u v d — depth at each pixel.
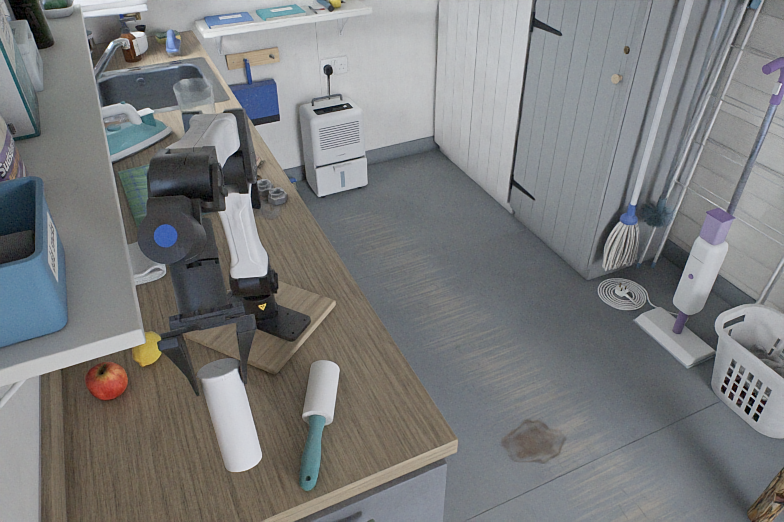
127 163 1.762
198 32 2.777
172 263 0.607
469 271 2.785
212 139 0.759
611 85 2.202
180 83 2.450
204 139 0.747
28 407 0.930
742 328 2.175
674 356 2.342
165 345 0.634
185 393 1.080
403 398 1.065
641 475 1.946
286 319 1.193
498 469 1.970
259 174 1.700
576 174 2.523
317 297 1.259
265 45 2.941
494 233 3.021
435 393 2.222
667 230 2.660
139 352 1.106
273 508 0.904
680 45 2.021
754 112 2.249
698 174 2.558
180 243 0.605
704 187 2.545
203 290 0.669
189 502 0.914
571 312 2.557
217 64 2.895
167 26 2.708
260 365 1.114
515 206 3.027
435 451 0.988
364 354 1.150
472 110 3.156
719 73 2.299
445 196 3.304
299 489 0.928
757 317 2.146
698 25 2.108
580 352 2.374
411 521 1.068
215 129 0.800
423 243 2.962
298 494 0.921
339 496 0.942
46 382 1.027
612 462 1.985
